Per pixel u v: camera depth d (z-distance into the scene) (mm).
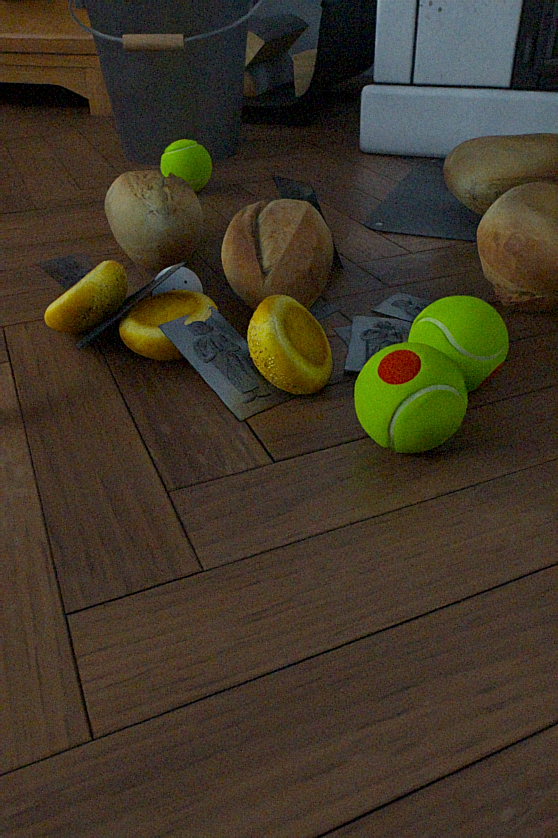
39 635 311
